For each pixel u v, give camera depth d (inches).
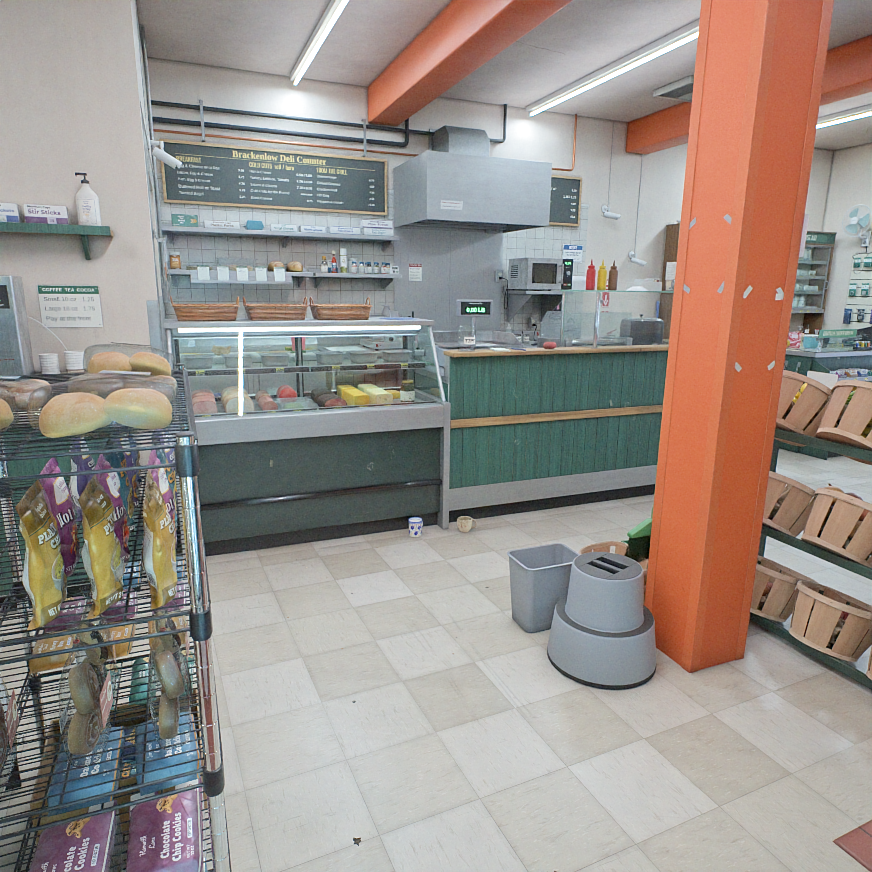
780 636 103.41
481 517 158.65
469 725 83.26
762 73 76.49
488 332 252.02
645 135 251.24
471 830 67.10
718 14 81.26
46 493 39.00
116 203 120.93
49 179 116.10
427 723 83.54
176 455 34.43
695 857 64.23
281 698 88.25
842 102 229.48
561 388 157.06
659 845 65.57
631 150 259.82
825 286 310.51
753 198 80.12
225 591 119.01
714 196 84.10
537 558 111.17
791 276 85.51
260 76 205.52
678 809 70.16
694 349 89.44
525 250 255.19
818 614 96.24
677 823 68.31
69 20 112.19
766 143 79.16
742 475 90.41
